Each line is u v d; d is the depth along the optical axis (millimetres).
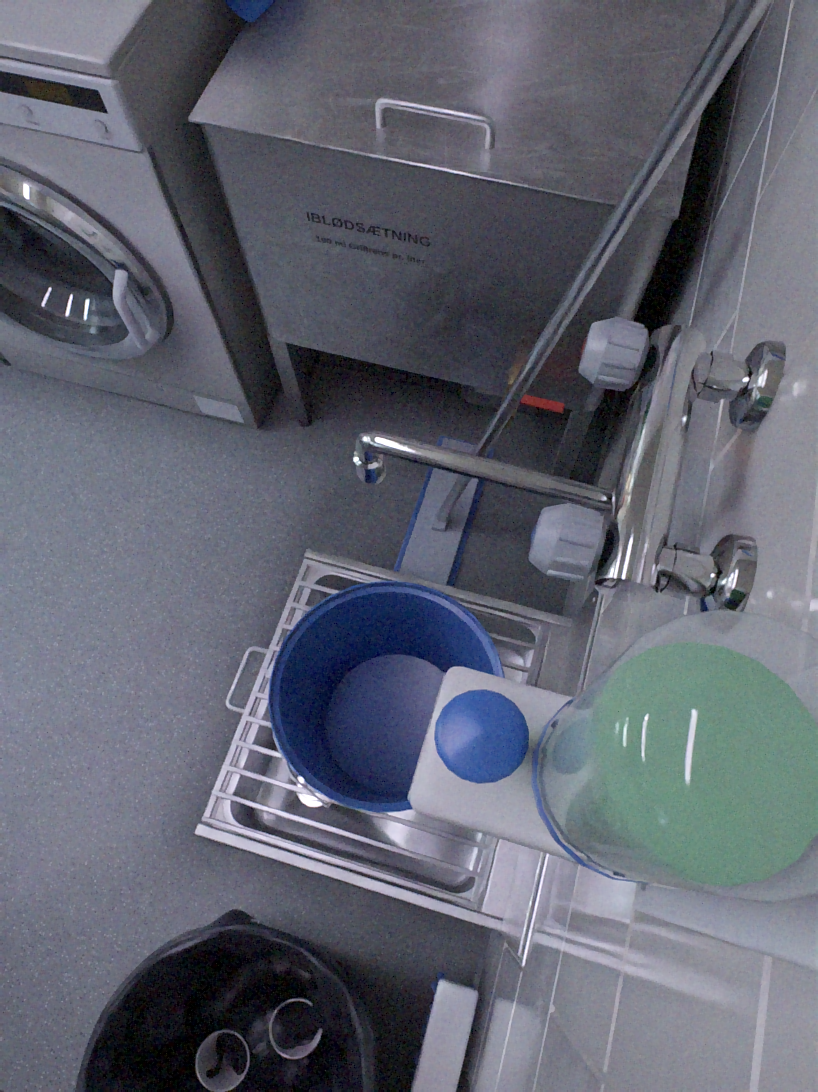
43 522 1564
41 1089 1178
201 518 1564
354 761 1106
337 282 1152
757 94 867
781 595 368
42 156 1032
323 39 994
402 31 999
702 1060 312
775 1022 263
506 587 1498
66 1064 1191
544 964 692
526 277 1029
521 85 955
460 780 374
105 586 1507
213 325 1298
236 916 996
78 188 1071
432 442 1630
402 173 926
